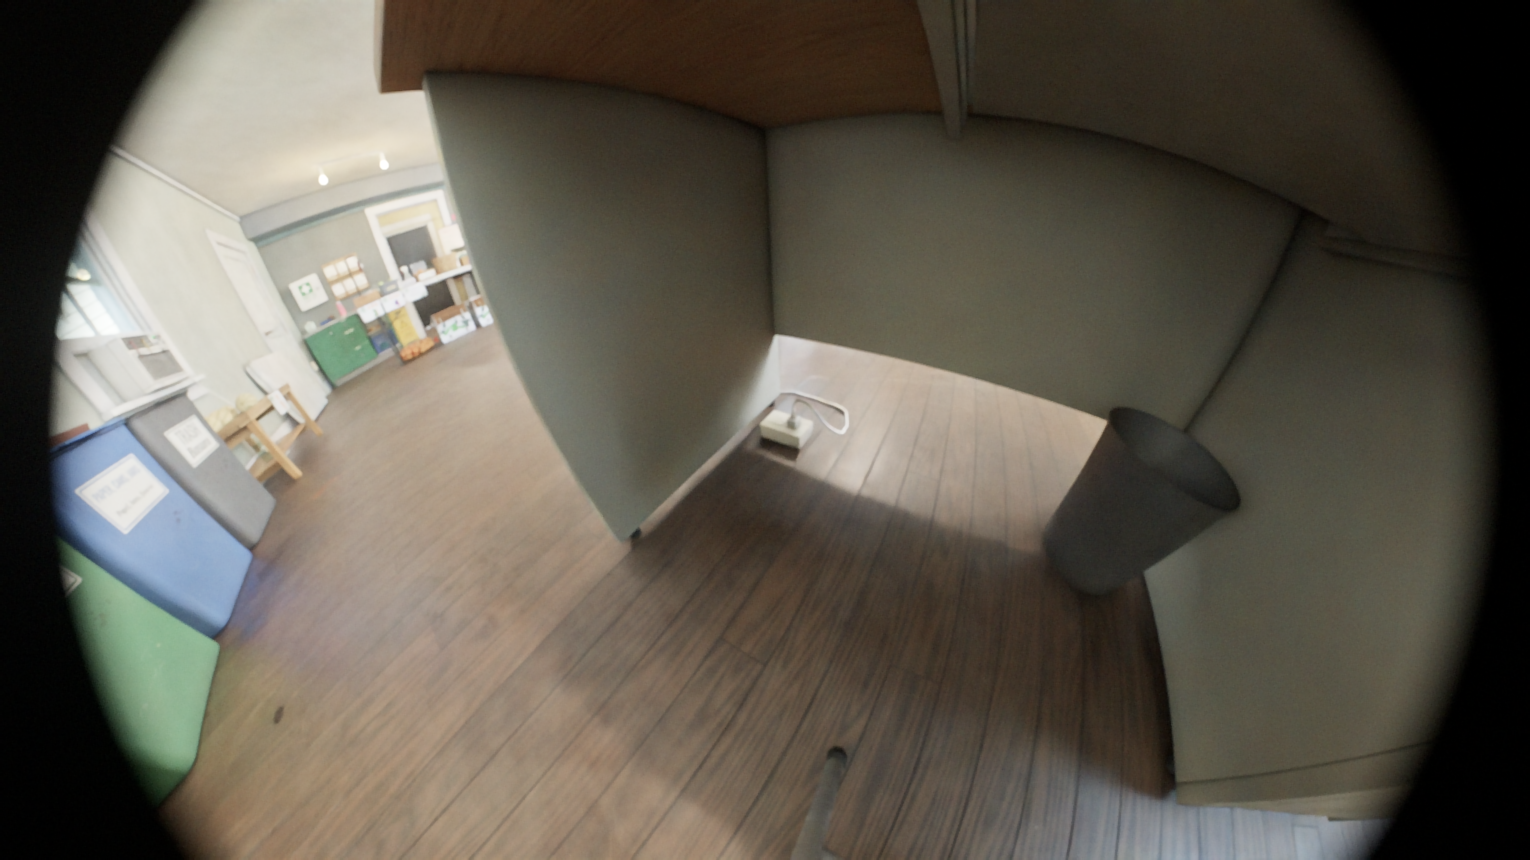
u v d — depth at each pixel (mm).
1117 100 105
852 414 872
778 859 184
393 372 1882
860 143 428
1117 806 137
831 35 178
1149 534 269
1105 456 341
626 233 353
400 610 361
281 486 598
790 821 219
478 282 228
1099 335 392
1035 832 155
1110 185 259
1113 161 236
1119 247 300
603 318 374
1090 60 80
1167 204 217
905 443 761
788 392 972
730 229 522
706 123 371
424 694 262
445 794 164
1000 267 438
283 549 366
